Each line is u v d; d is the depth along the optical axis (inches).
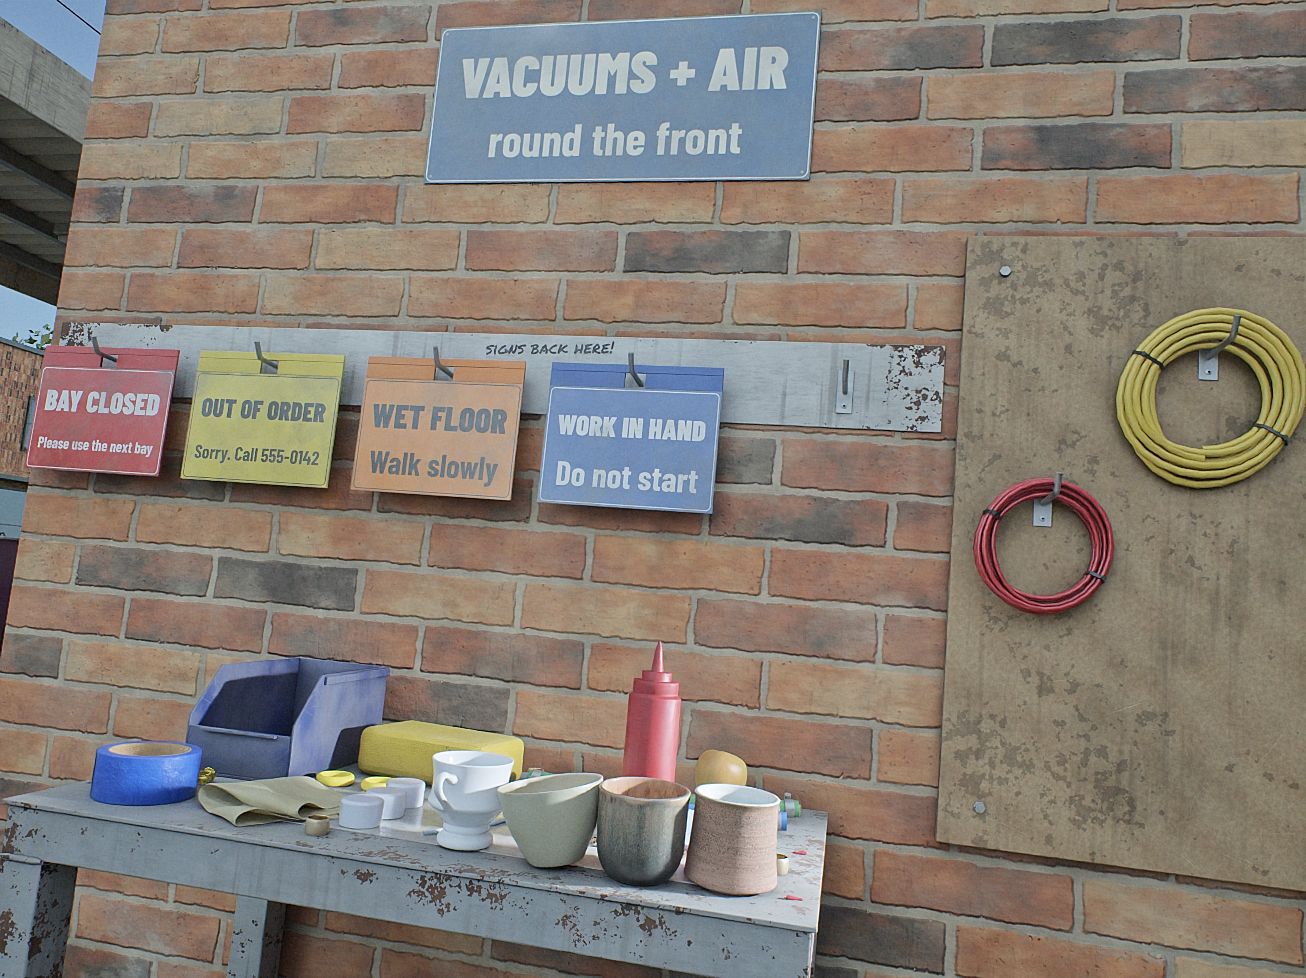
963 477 47.84
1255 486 45.02
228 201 59.91
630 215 54.14
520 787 35.59
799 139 52.48
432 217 56.76
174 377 57.15
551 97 55.97
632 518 51.87
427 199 56.98
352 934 52.18
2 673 58.97
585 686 51.23
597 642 51.40
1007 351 48.17
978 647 46.68
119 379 57.89
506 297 55.09
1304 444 44.82
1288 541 44.44
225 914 53.88
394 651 53.76
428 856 33.71
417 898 32.66
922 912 46.34
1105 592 45.80
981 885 45.95
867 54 52.43
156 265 60.43
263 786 39.04
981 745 46.09
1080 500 45.66
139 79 62.56
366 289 57.07
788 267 51.83
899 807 47.17
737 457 51.09
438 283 56.12
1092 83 49.69
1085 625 45.80
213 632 56.29
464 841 34.58
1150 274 47.21
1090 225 48.80
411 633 53.69
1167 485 45.83
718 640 50.06
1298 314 45.58
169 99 61.85
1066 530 46.52
